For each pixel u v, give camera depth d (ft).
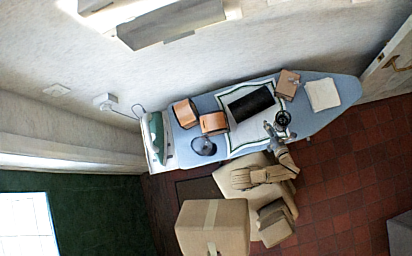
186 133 4.181
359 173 5.946
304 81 3.869
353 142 6.122
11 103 2.705
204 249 2.050
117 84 3.438
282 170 3.053
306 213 6.124
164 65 3.251
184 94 4.426
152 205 7.112
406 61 3.459
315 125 3.721
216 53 3.244
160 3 1.701
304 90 3.847
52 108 3.504
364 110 6.171
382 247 5.392
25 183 3.375
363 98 5.594
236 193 4.205
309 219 6.076
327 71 4.769
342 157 6.136
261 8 2.451
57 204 3.938
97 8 1.565
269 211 3.479
